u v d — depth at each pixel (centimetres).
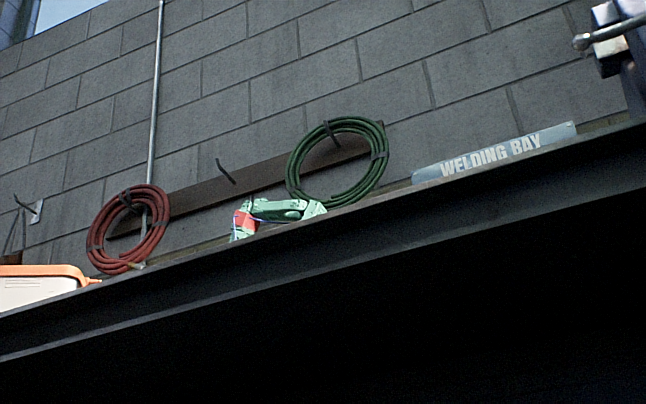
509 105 165.6
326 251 86.8
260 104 207.3
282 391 150.4
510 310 116.5
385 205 81.8
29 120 261.9
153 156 216.1
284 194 184.6
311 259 87.3
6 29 317.2
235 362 130.0
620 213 88.3
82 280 126.1
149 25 257.0
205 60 231.0
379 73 190.8
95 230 200.4
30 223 229.6
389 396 143.0
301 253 88.5
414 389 138.5
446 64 181.1
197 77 228.2
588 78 159.5
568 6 172.3
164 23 253.1
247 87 214.3
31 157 249.6
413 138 173.9
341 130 178.1
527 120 161.2
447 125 171.0
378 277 100.4
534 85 165.3
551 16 173.2
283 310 108.9
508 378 134.2
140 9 265.5
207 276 93.9
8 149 258.5
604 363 127.9
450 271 100.4
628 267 103.9
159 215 190.7
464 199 81.4
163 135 221.1
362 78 193.3
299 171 183.7
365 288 103.7
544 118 159.4
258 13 230.3
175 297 94.7
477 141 164.6
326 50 205.6
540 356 130.7
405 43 191.9
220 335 116.6
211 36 235.9
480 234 90.5
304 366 135.8
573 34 167.9
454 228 80.1
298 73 206.3
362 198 171.9
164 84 234.7
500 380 134.9
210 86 222.8
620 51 86.7
